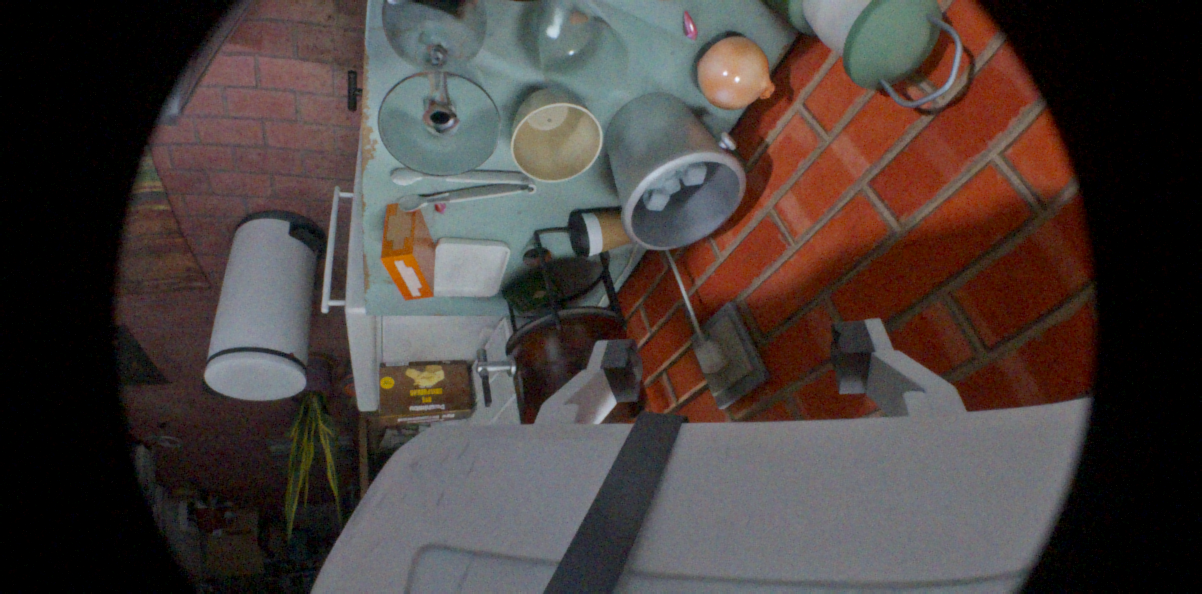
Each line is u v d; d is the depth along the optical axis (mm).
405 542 102
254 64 998
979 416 85
